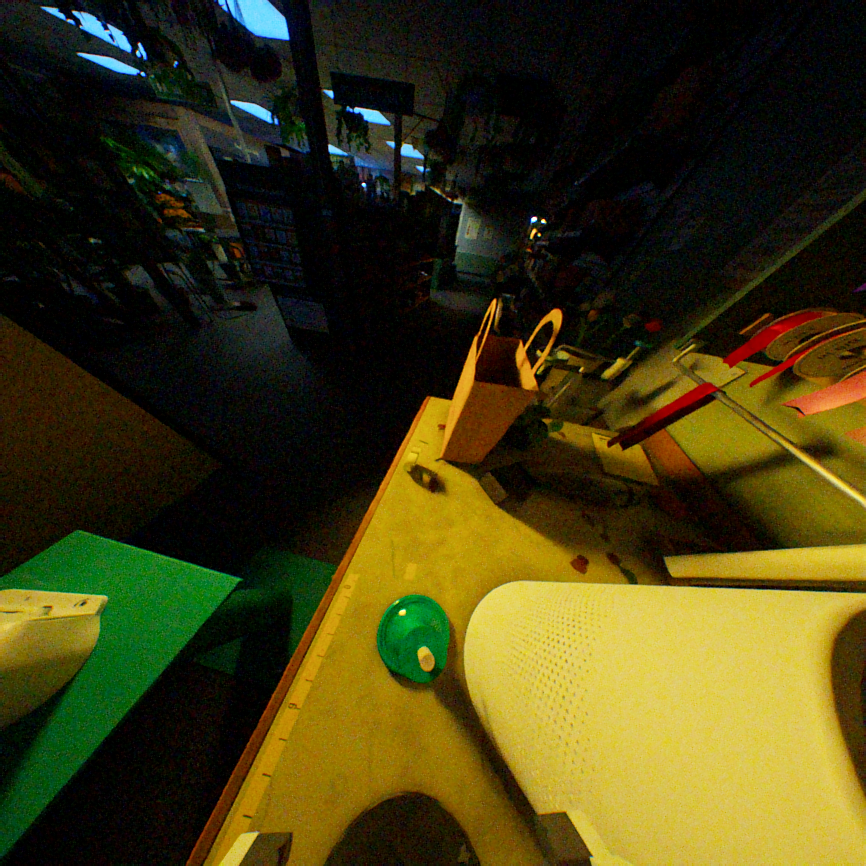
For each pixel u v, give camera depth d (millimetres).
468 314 4687
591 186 1627
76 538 406
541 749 145
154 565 391
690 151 945
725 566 305
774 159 655
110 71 3617
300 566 1034
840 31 601
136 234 2026
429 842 211
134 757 649
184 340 2443
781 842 64
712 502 520
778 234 574
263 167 1560
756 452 484
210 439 1513
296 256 1907
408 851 207
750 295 389
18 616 295
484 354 559
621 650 131
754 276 595
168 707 718
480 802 232
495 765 250
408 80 2584
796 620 96
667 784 87
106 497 828
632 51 1765
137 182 4295
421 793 230
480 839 218
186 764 651
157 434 913
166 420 926
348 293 2147
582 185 1665
